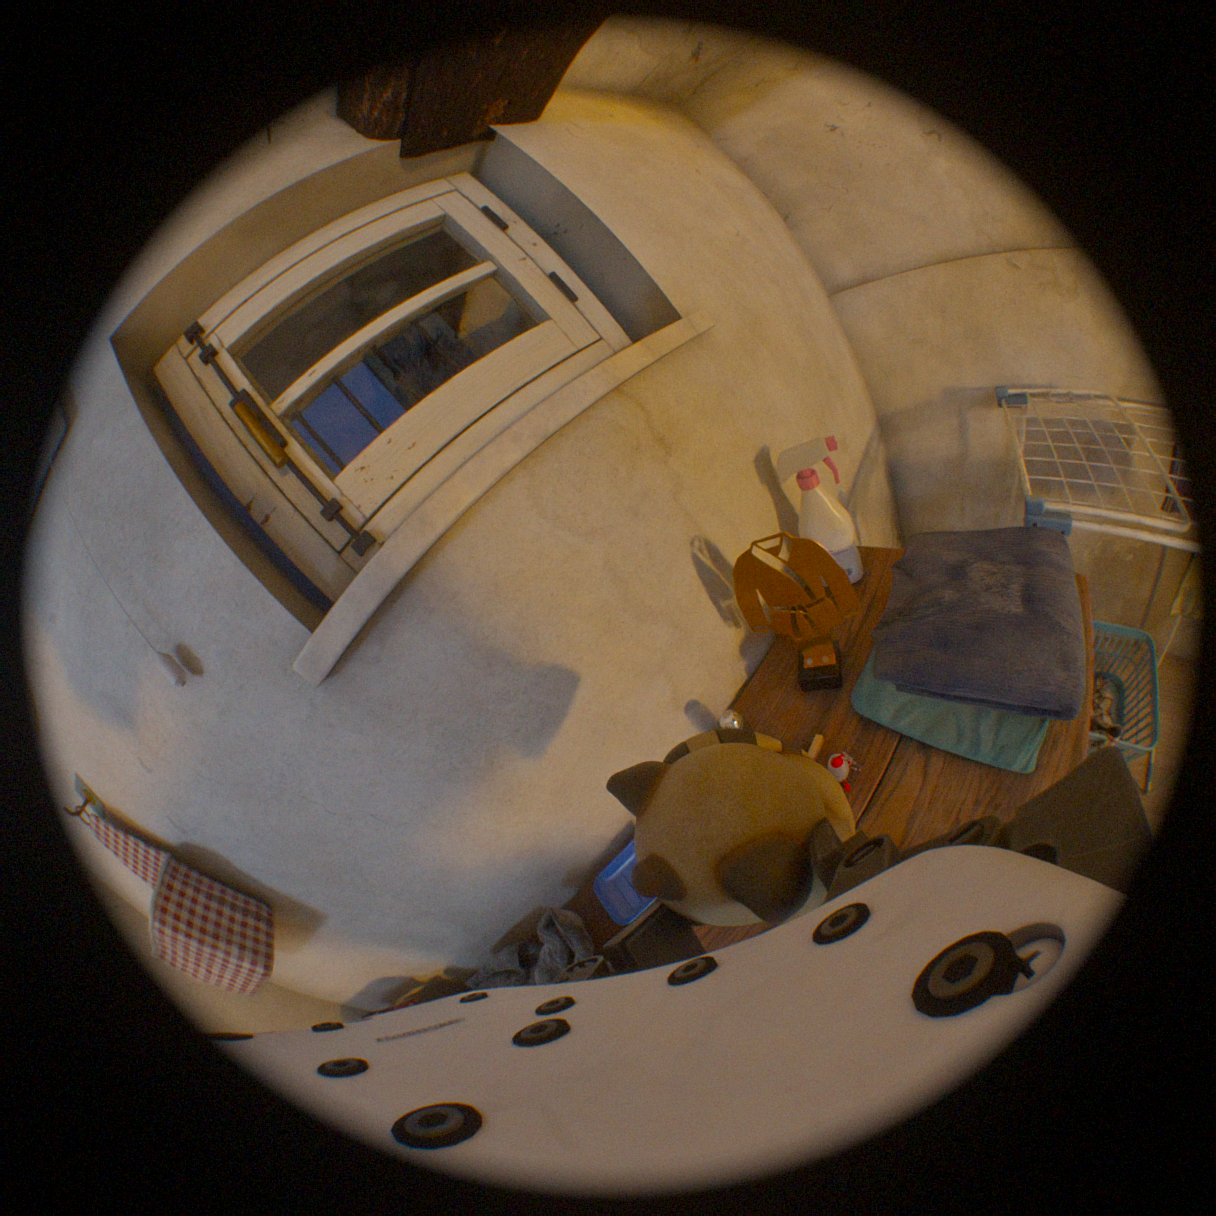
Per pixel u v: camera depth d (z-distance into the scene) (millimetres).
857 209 292
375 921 248
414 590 253
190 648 142
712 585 429
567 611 330
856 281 468
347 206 147
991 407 419
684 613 411
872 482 725
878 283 420
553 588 319
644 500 355
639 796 104
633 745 404
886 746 292
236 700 171
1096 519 268
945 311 346
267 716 190
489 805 316
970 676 199
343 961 215
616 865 387
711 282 354
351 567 300
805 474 395
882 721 303
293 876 194
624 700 385
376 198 166
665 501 370
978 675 192
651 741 419
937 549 305
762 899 57
